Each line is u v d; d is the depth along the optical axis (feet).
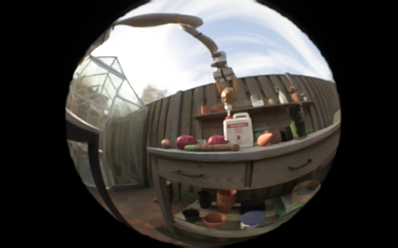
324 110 1.124
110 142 2.594
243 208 1.341
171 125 4.198
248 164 0.816
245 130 1.788
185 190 2.916
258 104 2.392
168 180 3.376
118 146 7.205
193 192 2.860
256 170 0.719
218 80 1.428
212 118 3.140
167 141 1.473
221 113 2.684
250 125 1.784
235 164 0.837
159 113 4.916
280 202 0.746
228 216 1.098
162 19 0.382
